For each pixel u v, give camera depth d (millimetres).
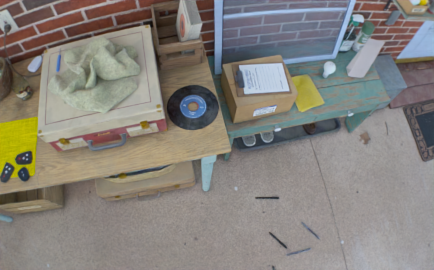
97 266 1478
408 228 1567
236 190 1672
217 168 1720
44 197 1374
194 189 1670
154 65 906
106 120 833
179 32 1112
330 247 1541
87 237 1540
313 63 1456
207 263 1510
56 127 819
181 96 1049
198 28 959
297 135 1806
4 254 1454
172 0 1084
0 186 902
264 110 1265
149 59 914
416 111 1896
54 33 1064
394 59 1864
